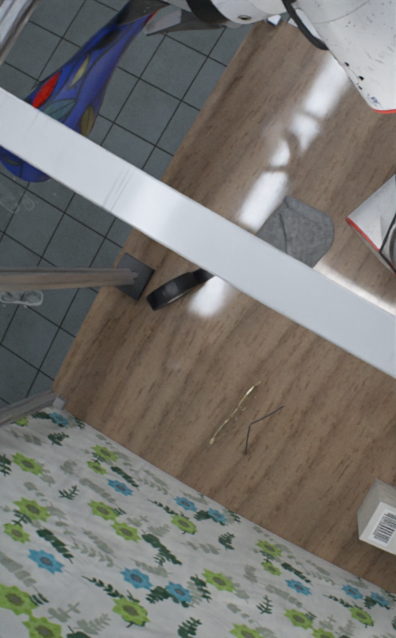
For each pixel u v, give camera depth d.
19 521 0.754
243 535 1.102
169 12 2.031
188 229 0.480
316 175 1.193
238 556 1.014
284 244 1.155
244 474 1.179
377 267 1.189
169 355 1.185
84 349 1.185
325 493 1.179
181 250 0.480
